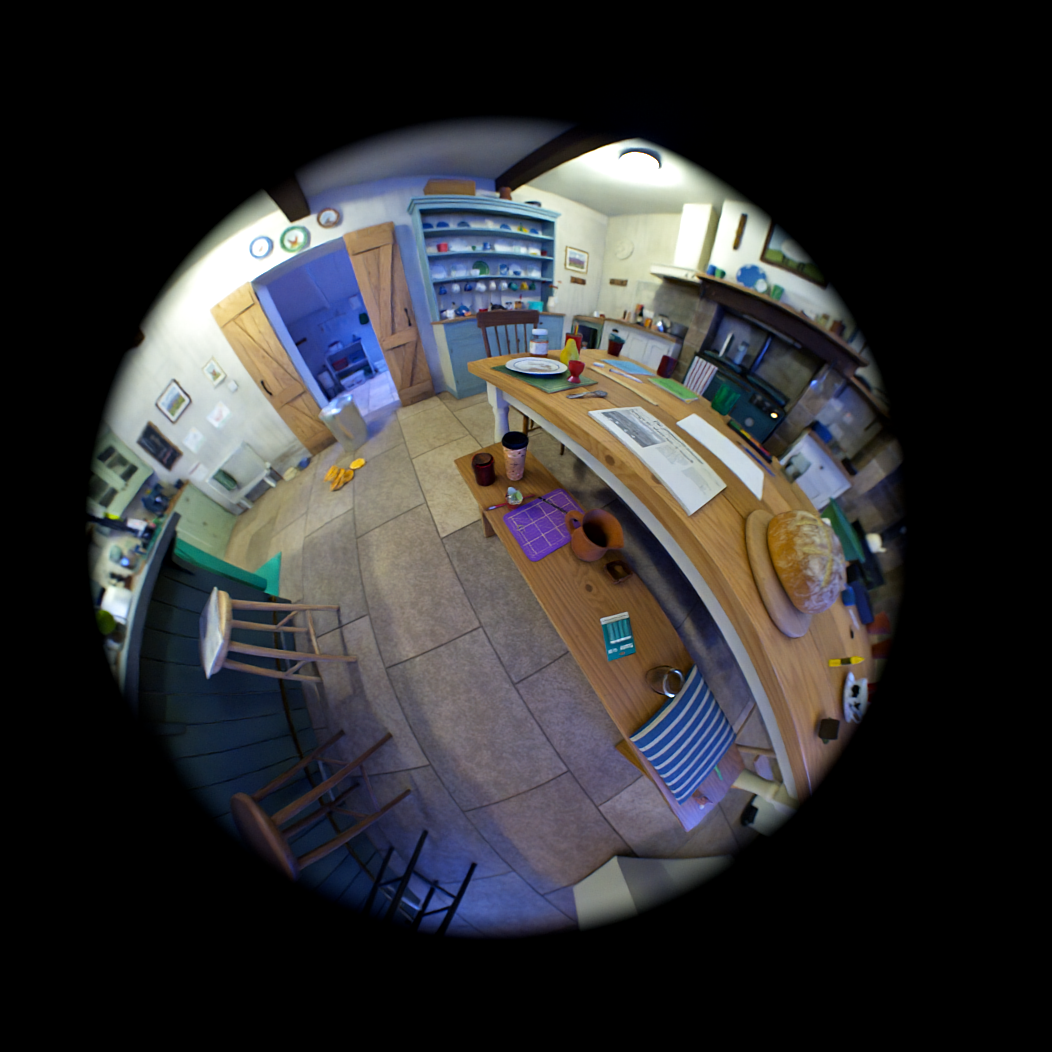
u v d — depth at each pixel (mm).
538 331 512
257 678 398
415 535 1103
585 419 351
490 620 853
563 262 1127
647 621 408
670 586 839
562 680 692
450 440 1543
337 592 937
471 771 486
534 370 486
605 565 484
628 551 967
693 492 238
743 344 563
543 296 1463
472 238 742
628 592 454
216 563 547
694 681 278
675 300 899
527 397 433
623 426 328
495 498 634
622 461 288
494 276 1068
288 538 1168
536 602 881
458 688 700
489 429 1585
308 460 1678
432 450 1493
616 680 347
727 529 206
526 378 465
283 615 764
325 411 1237
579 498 1164
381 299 950
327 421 1265
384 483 1350
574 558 516
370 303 942
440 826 296
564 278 1323
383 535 1117
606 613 434
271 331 596
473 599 907
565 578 491
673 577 860
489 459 588
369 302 930
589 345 2271
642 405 399
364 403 2364
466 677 725
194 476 734
